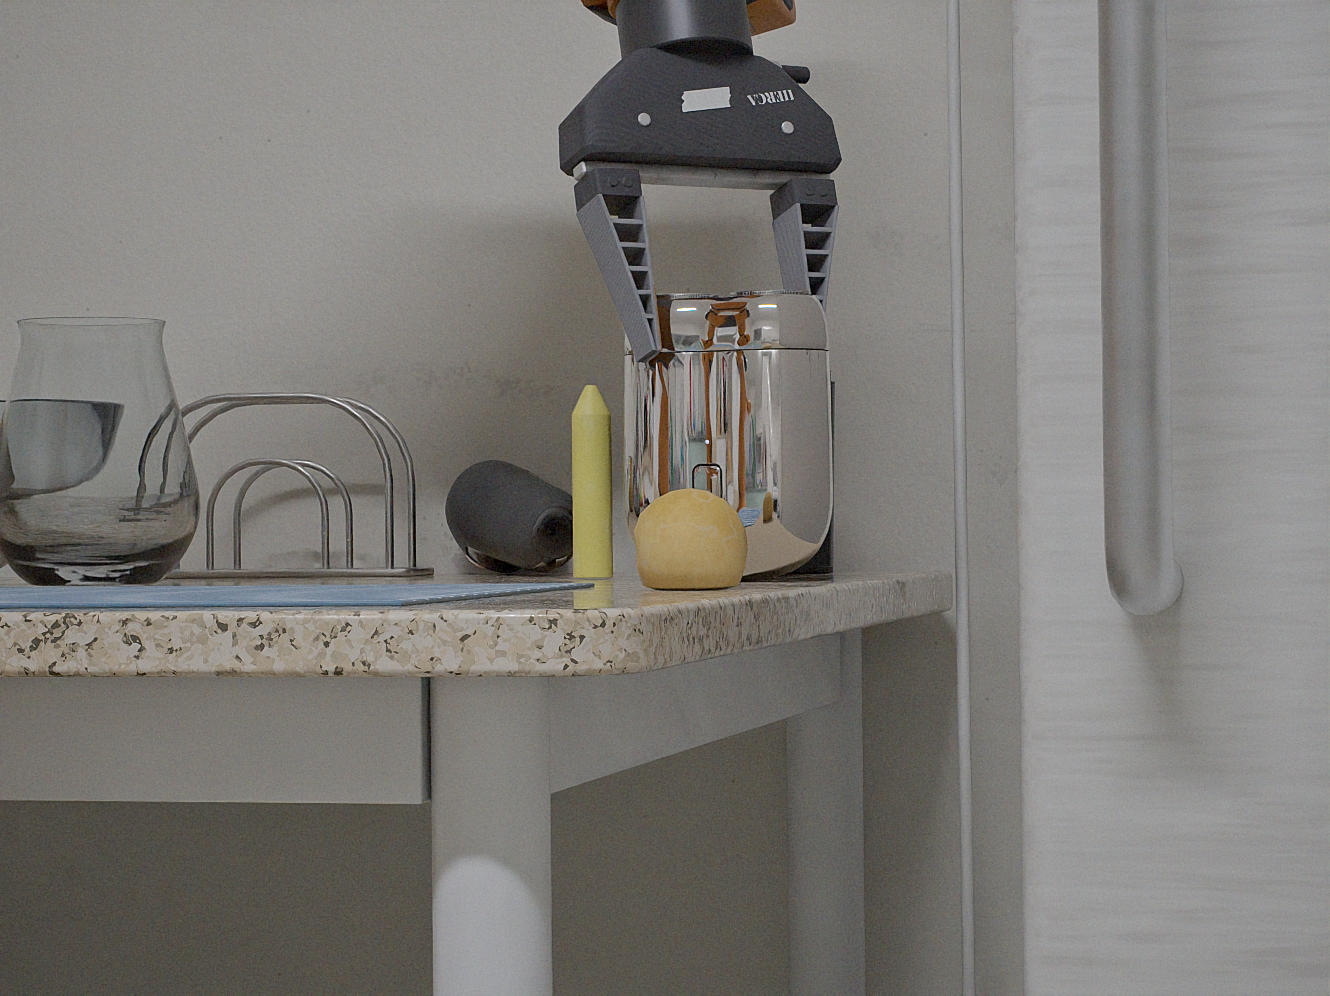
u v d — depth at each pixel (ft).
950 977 5.361
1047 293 3.075
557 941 5.515
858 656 5.148
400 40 5.588
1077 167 3.068
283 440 5.632
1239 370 3.032
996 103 5.352
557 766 3.425
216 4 5.665
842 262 5.410
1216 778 3.035
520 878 3.266
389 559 5.256
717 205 5.459
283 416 5.632
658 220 5.482
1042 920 3.077
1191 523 3.042
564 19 5.521
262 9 5.646
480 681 3.259
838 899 5.112
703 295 4.454
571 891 5.510
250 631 3.171
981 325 5.356
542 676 3.114
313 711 3.322
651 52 4.494
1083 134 3.067
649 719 3.835
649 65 4.483
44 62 5.738
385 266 5.592
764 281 5.440
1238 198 3.034
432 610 3.138
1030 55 3.085
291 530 5.628
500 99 5.546
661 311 4.438
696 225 5.467
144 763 3.363
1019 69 3.097
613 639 3.124
